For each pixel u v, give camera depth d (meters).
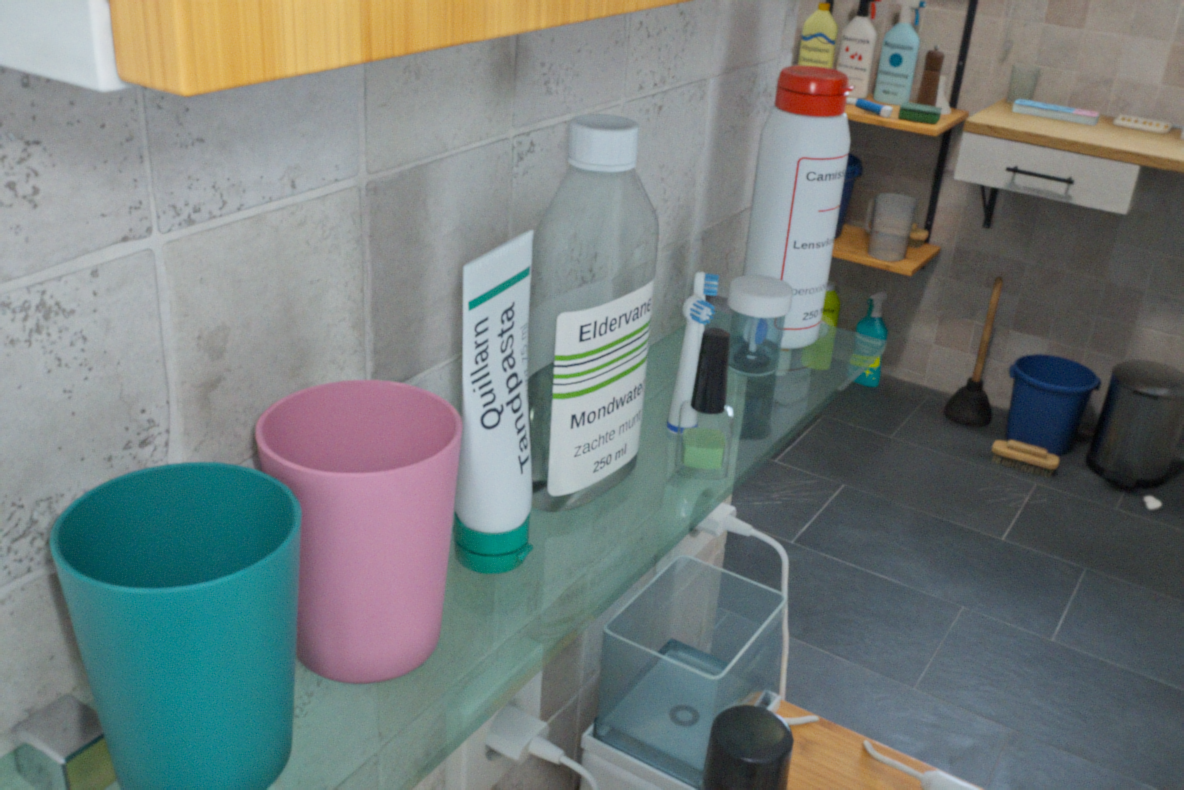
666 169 0.719
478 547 0.519
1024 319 3.344
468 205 0.557
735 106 0.776
